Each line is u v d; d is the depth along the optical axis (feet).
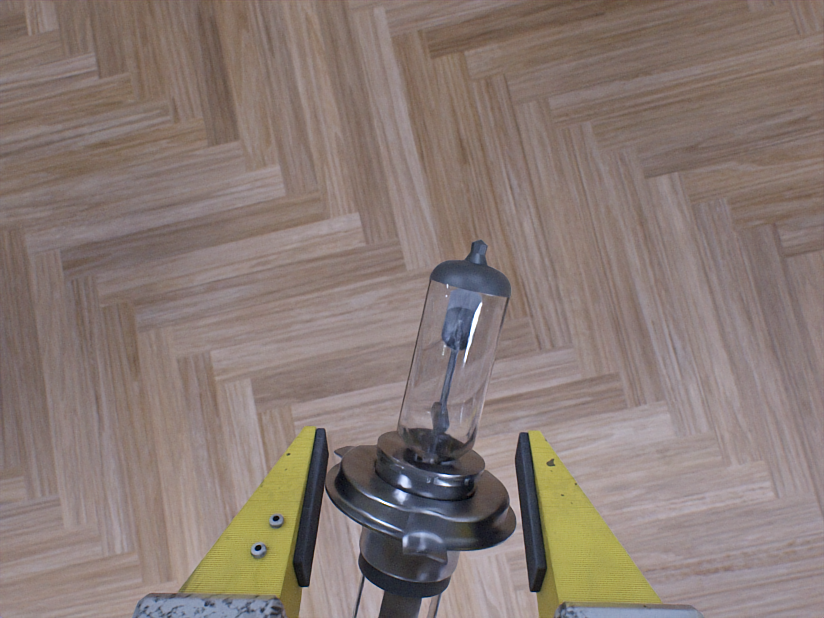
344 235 1.327
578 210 1.288
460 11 1.363
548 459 0.424
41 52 1.443
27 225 1.395
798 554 1.175
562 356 1.257
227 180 1.365
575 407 1.243
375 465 0.454
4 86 1.441
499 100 1.331
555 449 1.237
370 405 1.280
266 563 0.358
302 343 1.308
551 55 1.332
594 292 1.266
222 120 1.383
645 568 1.196
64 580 1.295
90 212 1.386
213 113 1.387
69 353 1.351
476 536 0.401
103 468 1.315
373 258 1.316
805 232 1.243
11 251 1.392
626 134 1.298
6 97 1.437
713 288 1.246
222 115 1.384
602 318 1.258
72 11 1.448
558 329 1.264
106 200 1.385
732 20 1.306
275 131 1.369
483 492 0.439
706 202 1.267
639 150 1.292
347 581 1.243
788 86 1.279
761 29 1.298
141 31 1.426
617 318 1.256
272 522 0.376
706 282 1.248
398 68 1.360
